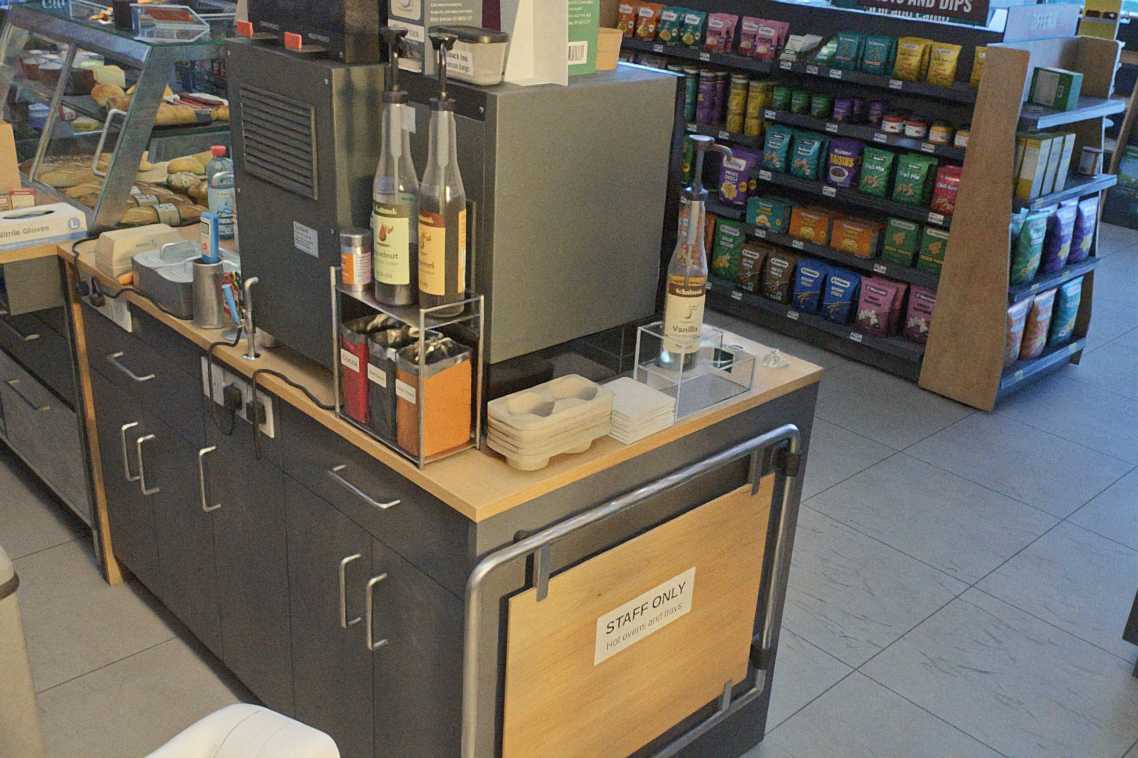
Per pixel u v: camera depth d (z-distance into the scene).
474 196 1.720
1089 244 4.608
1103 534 3.594
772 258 5.017
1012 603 3.211
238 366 2.143
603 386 1.985
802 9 4.967
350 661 2.149
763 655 2.401
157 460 2.619
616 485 1.905
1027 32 4.195
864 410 4.366
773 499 2.295
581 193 1.809
